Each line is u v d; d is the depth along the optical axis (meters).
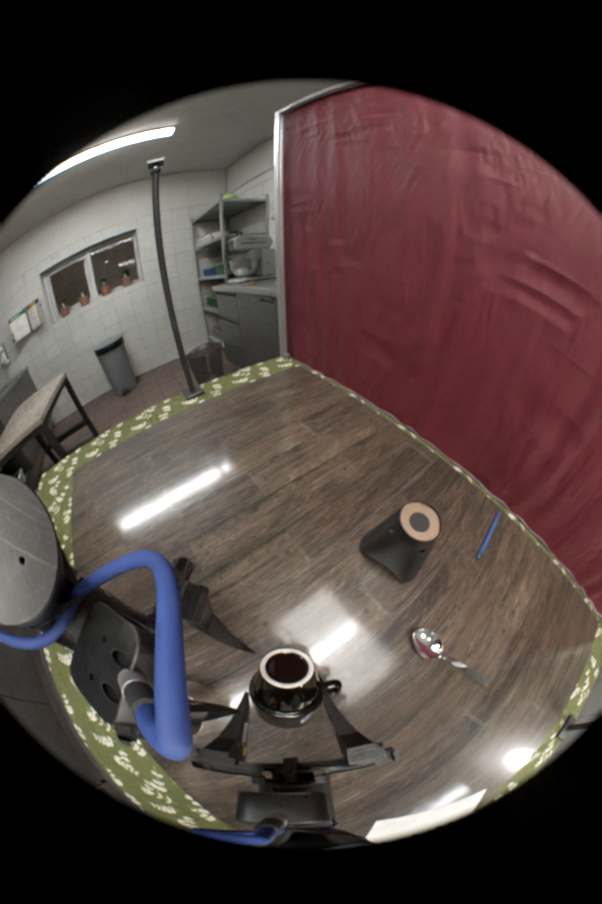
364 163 0.189
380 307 0.439
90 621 0.057
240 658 0.241
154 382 2.202
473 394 0.369
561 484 0.264
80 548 0.318
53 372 1.512
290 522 0.388
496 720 0.116
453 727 0.137
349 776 0.104
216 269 1.749
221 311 1.692
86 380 1.907
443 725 0.145
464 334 0.323
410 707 0.181
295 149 0.219
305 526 0.383
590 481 0.202
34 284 0.698
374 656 0.243
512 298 0.211
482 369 0.330
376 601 0.298
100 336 1.743
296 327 0.703
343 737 0.096
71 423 1.809
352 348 0.571
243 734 0.106
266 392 0.652
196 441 0.519
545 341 0.203
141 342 2.155
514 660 0.186
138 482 0.436
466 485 0.434
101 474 0.448
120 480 0.438
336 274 0.466
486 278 0.227
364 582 0.318
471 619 0.258
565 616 0.198
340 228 0.367
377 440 0.521
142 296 1.799
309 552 0.353
